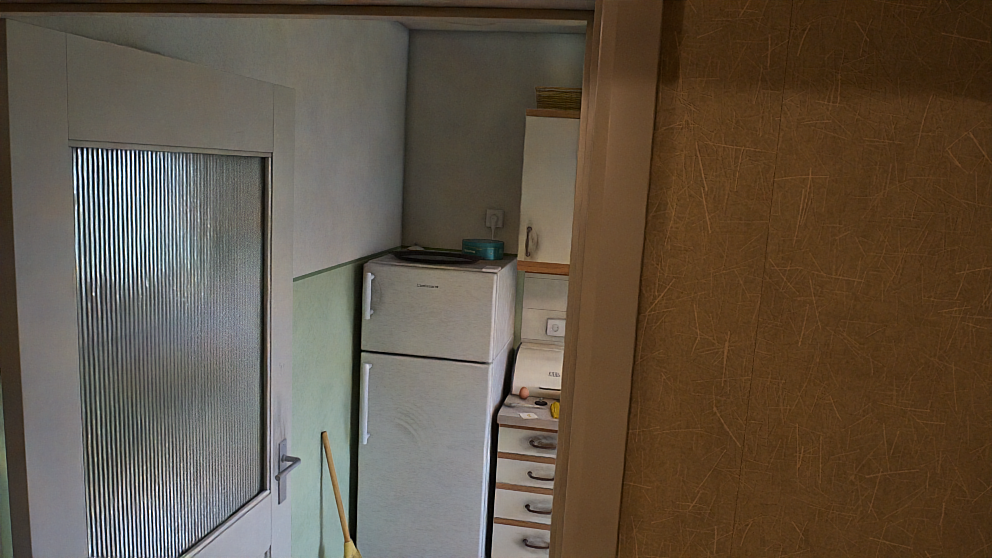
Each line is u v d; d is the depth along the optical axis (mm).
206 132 1538
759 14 725
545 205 3115
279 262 1899
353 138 2832
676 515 815
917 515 771
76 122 1183
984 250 722
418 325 2933
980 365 738
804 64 725
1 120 1058
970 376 741
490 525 3249
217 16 912
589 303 785
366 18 879
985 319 731
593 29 755
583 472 812
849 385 763
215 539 1706
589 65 829
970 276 728
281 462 1994
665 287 781
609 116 751
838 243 745
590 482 812
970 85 702
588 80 832
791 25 722
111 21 1463
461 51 3386
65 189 1173
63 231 1177
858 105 722
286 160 1888
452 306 2898
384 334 2964
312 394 2641
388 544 3100
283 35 2196
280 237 1893
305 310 2523
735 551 810
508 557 3111
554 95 3078
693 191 761
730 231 761
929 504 767
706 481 804
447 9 847
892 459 767
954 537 768
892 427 762
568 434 823
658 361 794
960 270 728
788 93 732
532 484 3044
